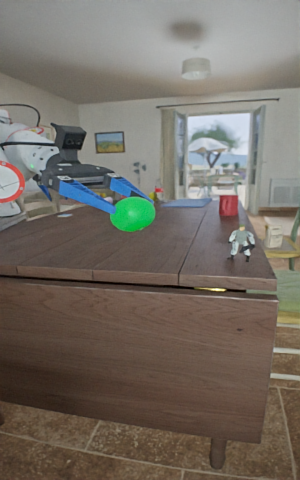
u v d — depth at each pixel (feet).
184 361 1.915
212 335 1.814
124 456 2.779
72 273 2.030
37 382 2.271
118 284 2.049
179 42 9.803
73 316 2.002
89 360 2.087
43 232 3.249
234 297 1.717
